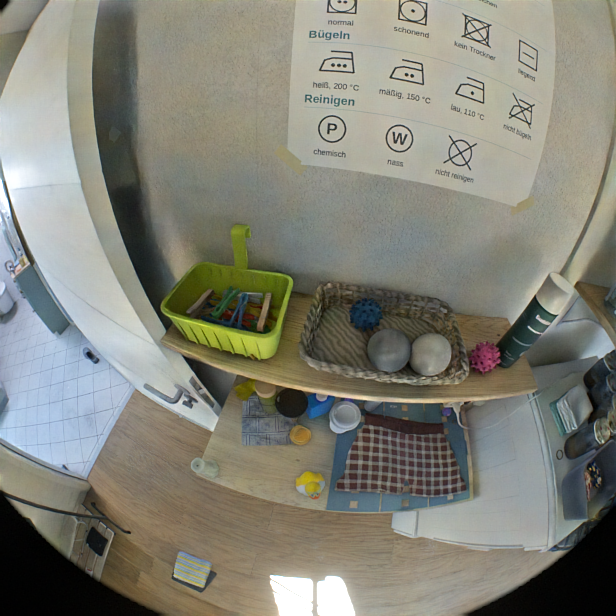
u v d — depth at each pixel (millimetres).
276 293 403
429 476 421
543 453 216
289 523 678
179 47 237
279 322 298
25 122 144
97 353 1384
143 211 436
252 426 582
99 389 1121
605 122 132
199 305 347
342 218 366
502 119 223
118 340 486
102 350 785
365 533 610
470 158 268
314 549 524
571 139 190
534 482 178
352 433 581
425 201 323
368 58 227
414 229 352
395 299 440
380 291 410
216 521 611
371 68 234
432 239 355
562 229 276
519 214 292
